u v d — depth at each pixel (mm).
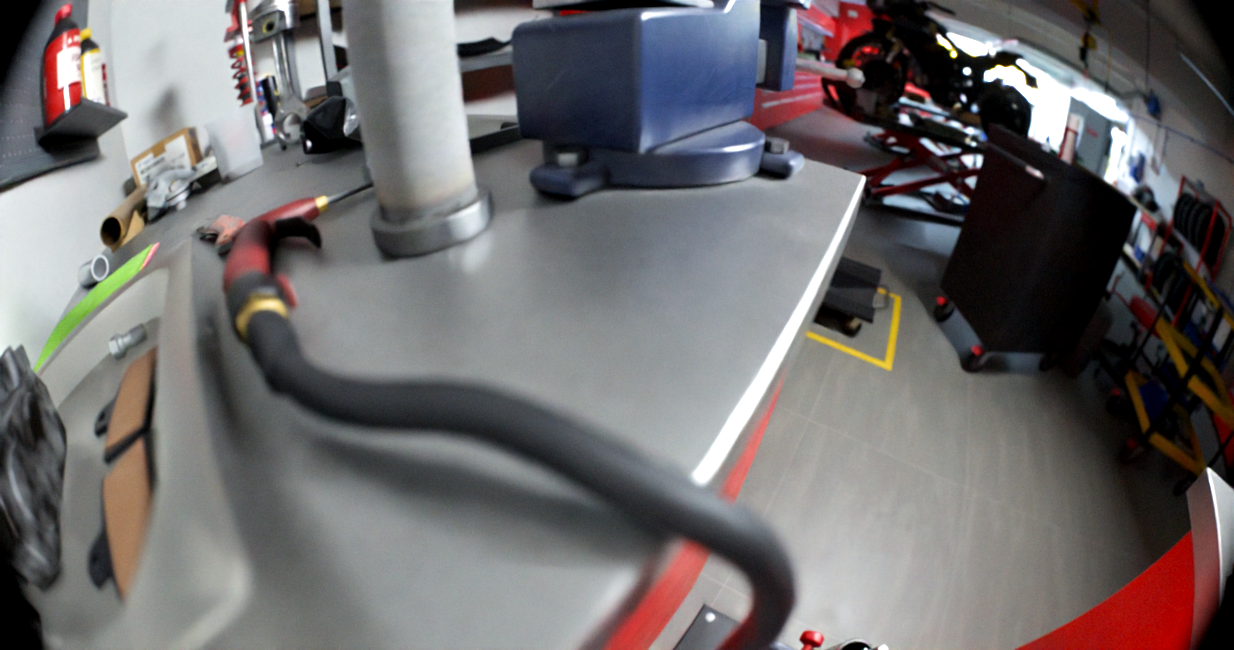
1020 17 2682
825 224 196
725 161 227
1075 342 1062
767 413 344
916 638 610
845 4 7045
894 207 2562
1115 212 684
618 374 115
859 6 6866
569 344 125
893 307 1649
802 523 920
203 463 51
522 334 129
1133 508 564
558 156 219
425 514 80
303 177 338
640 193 224
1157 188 1745
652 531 79
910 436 1096
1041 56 3078
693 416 103
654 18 164
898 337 1483
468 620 62
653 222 193
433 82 140
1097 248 793
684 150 217
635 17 158
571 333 129
